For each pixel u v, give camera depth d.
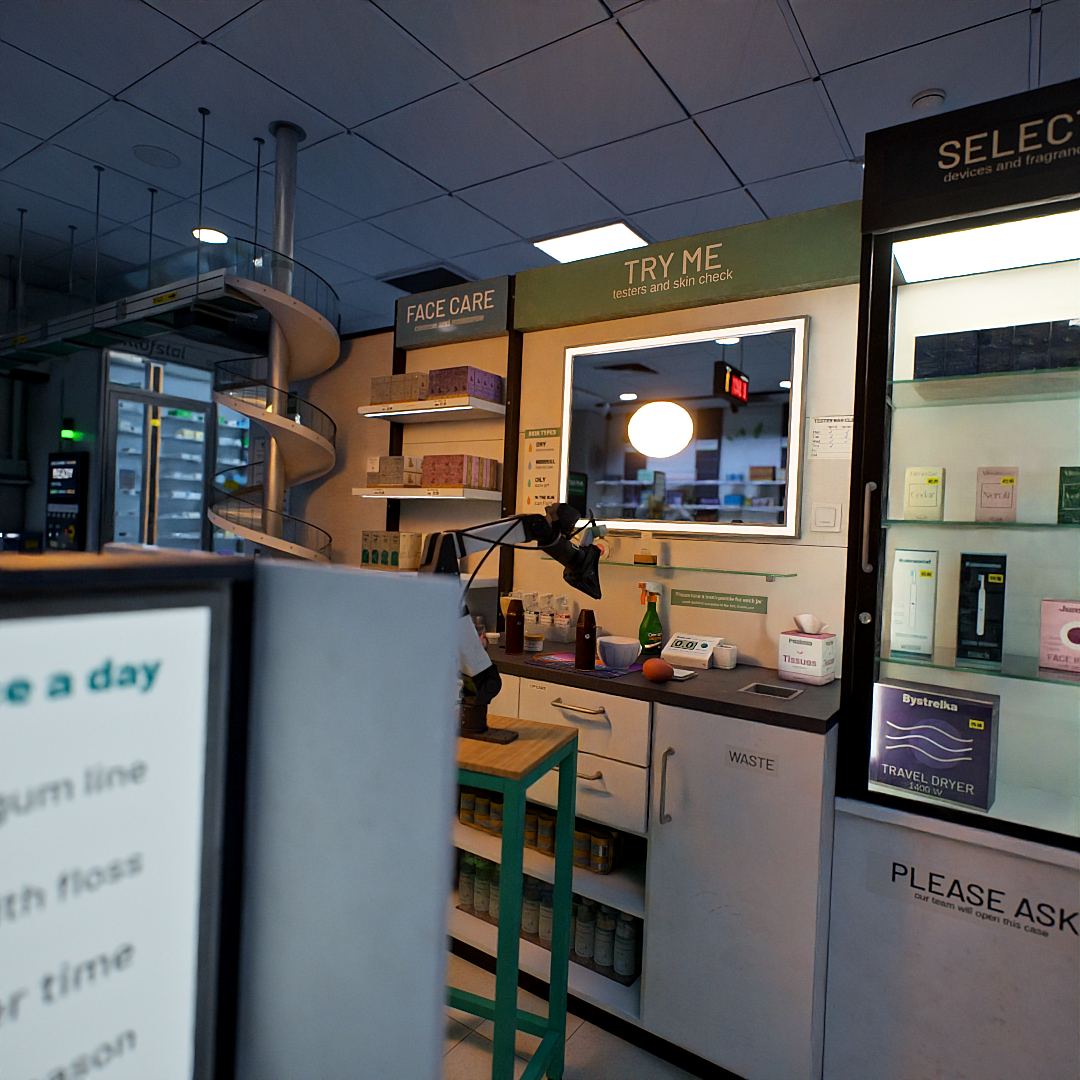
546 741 1.530
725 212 3.484
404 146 3.001
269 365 2.890
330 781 0.705
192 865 0.718
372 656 0.673
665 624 2.211
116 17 2.287
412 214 3.658
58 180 3.446
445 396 2.463
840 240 1.878
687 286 2.123
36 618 0.596
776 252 1.974
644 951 1.723
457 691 0.629
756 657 2.047
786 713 1.519
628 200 3.402
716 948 1.600
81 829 0.631
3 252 4.465
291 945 0.735
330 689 0.707
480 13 2.200
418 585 0.641
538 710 1.889
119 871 0.659
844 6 2.107
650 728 1.718
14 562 0.594
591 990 1.830
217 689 0.734
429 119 2.791
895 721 1.632
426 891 0.629
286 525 3.440
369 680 0.675
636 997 1.810
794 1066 1.499
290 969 0.736
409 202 3.521
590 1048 1.758
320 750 0.714
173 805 0.699
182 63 2.508
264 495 2.894
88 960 0.640
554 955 1.627
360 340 3.084
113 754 0.651
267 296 2.683
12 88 2.701
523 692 1.918
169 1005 0.704
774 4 2.110
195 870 0.721
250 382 3.088
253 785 0.778
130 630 0.659
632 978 1.884
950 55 2.298
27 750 0.594
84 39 2.401
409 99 2.663
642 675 1.852
